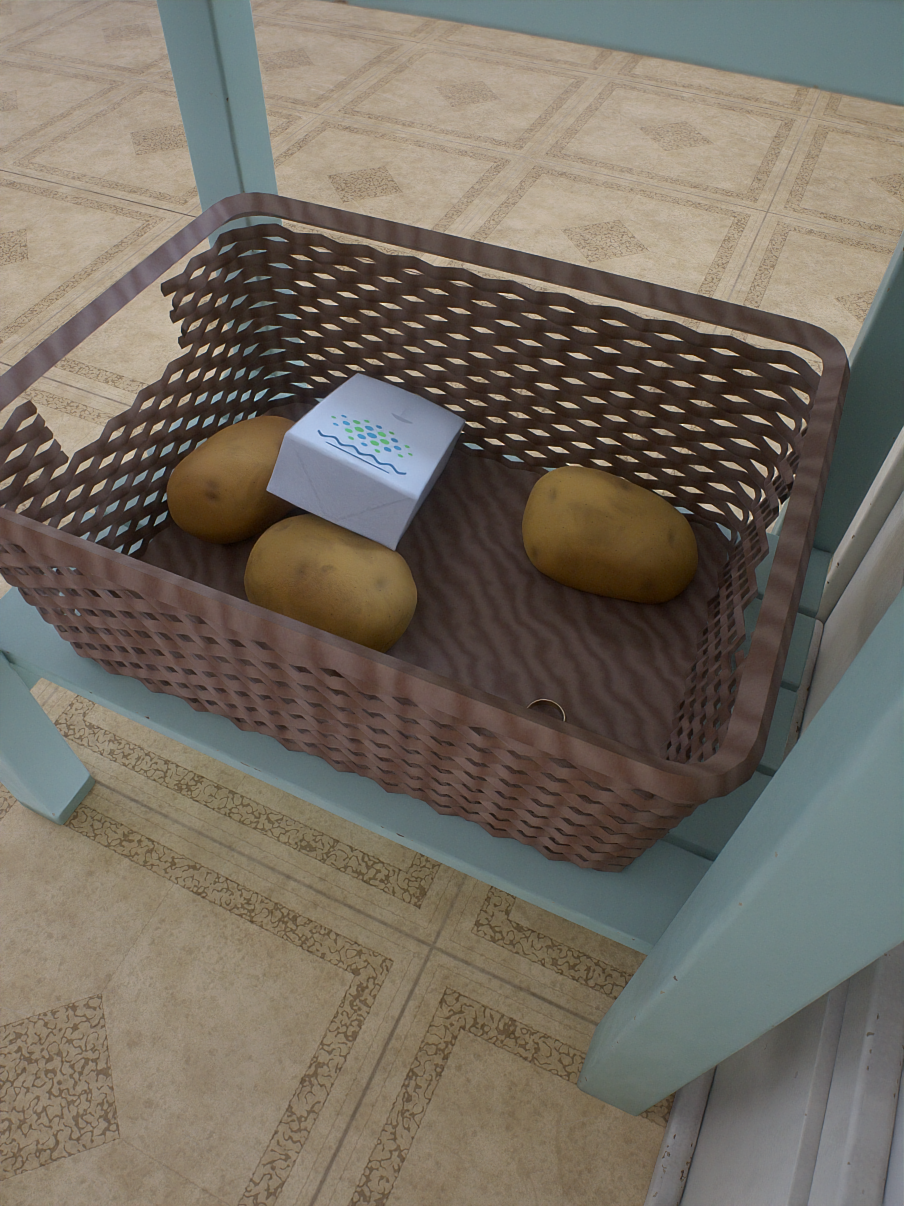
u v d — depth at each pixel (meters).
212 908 0.481
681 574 0.411
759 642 0.275
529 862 0.357
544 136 1.098
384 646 0.392
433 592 0.441
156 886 0.488
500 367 0.460
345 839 0.508
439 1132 0.413
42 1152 0.405
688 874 0.354
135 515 0.443
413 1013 0.448
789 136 1.112
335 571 0.382
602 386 0.439
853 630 0.487
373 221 0.432
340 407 0.429
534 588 0.443
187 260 0.903
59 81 1.212
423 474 0.408
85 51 1.286
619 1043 0.327
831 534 0.460
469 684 0.407
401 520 0.399
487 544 0.462
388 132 1.101
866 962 0.189
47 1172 0.399
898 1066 0.256
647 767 0.243
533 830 0.334
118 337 0.816
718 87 1.211
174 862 0.497
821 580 0.454
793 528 0.305
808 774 0.167
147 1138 0.410
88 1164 0.402
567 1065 0.433
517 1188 0.399
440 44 1.301
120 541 0.439
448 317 0.450
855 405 0.399
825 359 0.371
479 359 0.459
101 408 0.751
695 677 0.373
